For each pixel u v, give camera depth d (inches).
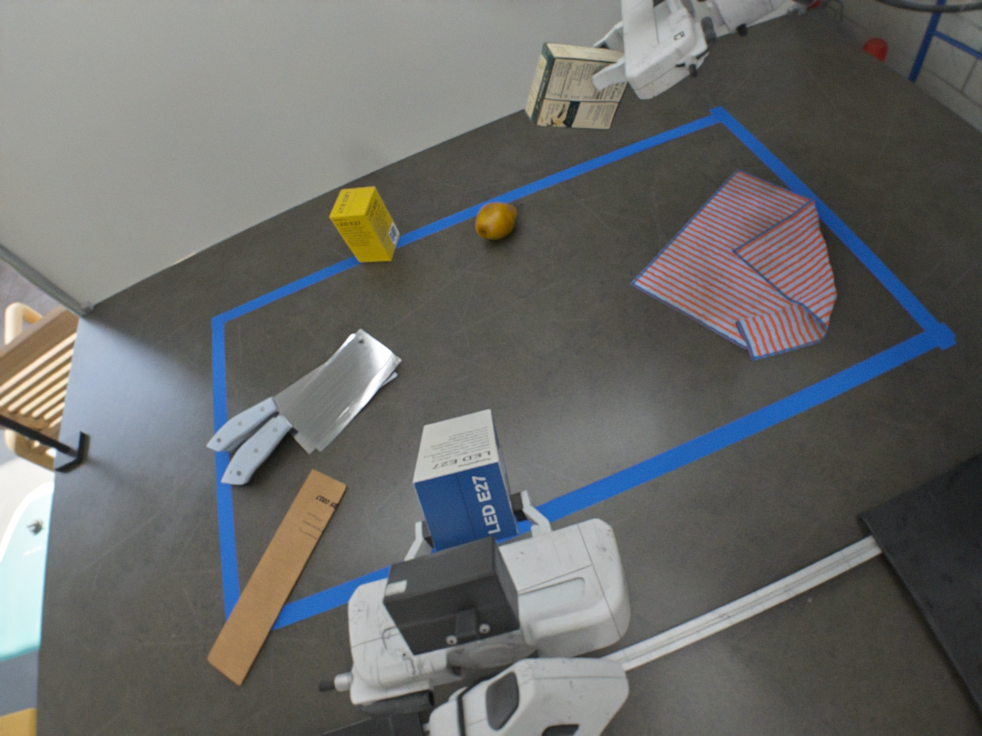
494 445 15.82
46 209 34.01
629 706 19.98
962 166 29.33
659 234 31.75
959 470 20.38
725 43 40.44
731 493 23.31
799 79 36.38
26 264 36.43
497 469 14.79
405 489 27.03
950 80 55.42
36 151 30.73
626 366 27.76
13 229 34.06
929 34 48.37
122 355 37.58
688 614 21.23
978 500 19.60
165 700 23.88
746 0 18.14
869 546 20.23
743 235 30.28
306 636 24.22
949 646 17.38
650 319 28.88
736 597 21.12
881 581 20.00
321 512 27.22
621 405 26.72
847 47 37.25
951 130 30.94
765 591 20.28
